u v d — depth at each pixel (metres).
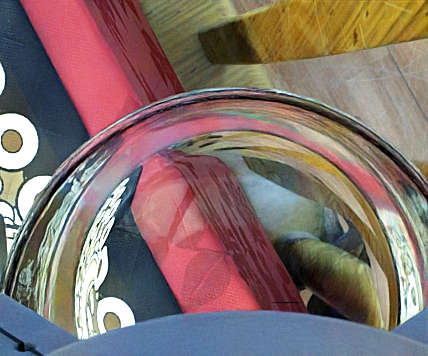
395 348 0.094
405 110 1.190
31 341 0.147
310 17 0.530
